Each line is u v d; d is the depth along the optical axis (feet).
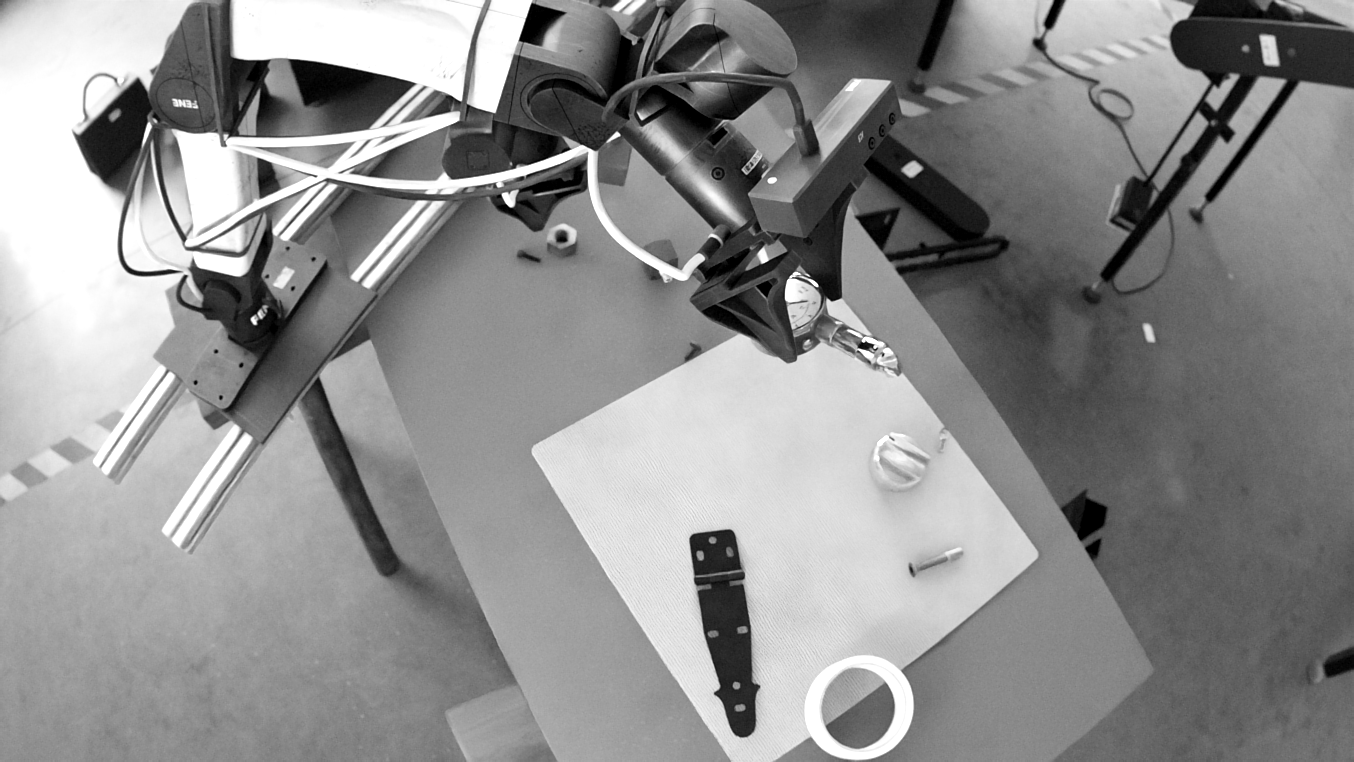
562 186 2.392
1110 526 4.672
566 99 1.448
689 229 2.937
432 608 4.235
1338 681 4.136
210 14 1.190
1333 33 2.540
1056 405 5.052
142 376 4.732
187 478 4.440
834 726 2.176
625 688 2.201
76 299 4.980
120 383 4.694
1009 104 6.412
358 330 2.851
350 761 3.793
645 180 3.033
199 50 1.268
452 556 4.379
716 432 2.569
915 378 2.713
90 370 4.720
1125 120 6.535
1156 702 4.132
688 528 2.422
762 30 1.442
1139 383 5.183
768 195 1.337
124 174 5.563
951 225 5.548
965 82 6.480
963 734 2.170
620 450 2.523
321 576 4.256
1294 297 5.761
